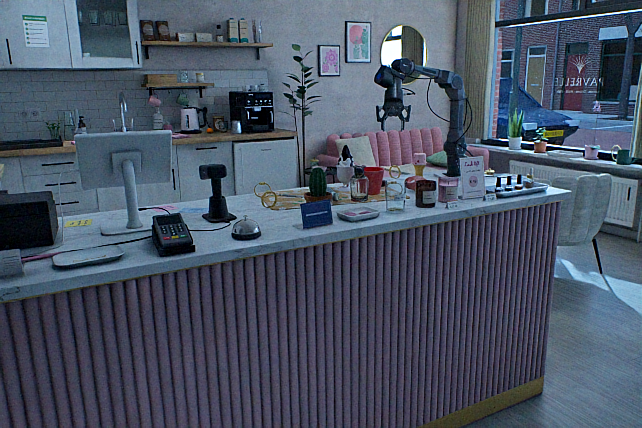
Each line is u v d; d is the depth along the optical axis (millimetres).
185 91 4528
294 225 1589
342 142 5057
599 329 2799
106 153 1511
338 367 1656
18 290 1147
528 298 2048
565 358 2517
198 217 1703
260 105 4372
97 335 1272
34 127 4038
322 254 1542
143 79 4345
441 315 1840
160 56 4381
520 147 5279
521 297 2032
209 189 4225
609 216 4366
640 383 2302
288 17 4847
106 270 1232
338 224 1592
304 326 1561
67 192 3730
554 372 2399
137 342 1323
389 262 1667
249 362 1505
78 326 1246
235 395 1495
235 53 4679
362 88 5387
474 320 1925
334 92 5240
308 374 1613
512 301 2003
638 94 3924
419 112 5803
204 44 4327
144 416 1375
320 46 5041
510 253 1939
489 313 1951
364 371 1712
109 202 3876
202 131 4604
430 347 1837
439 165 5344
